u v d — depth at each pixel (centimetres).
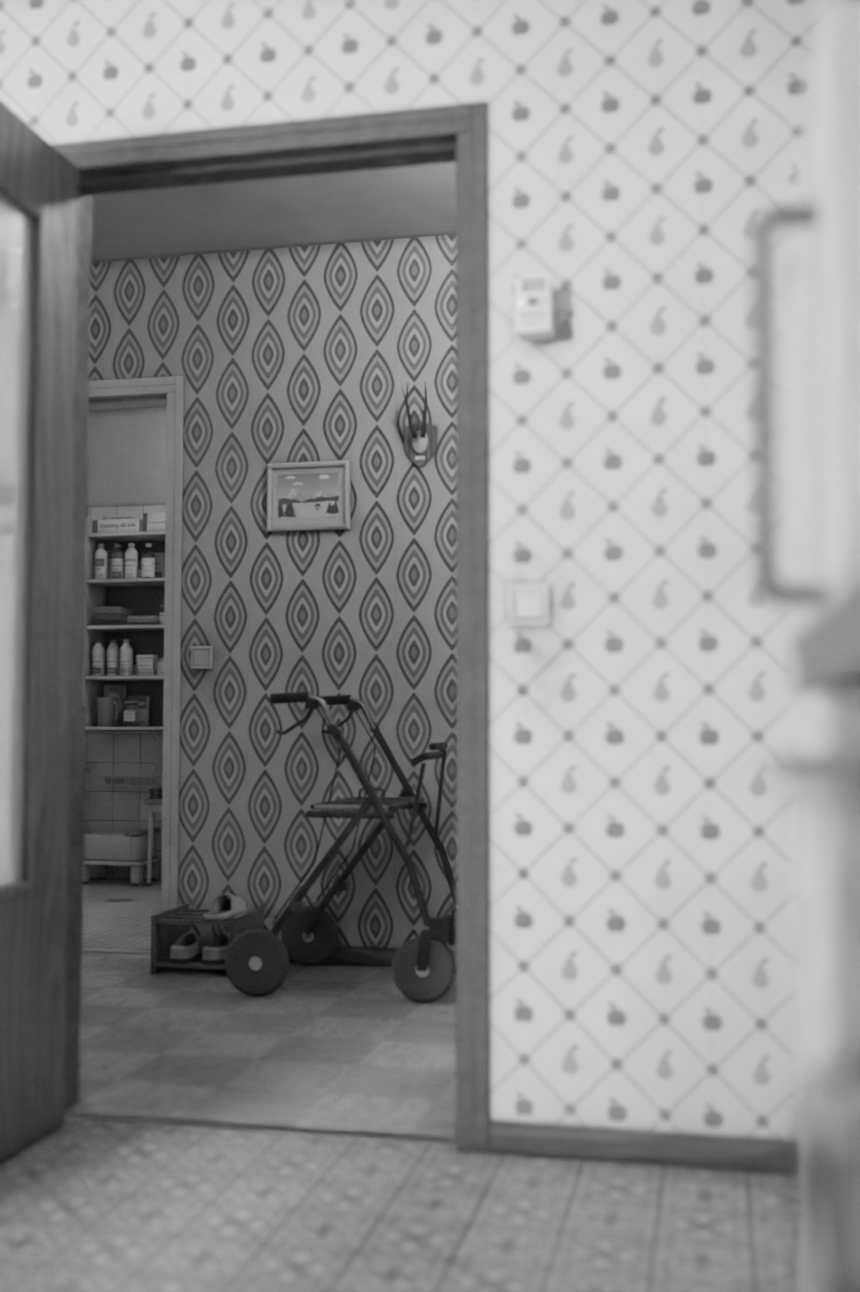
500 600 262.7
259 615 469.9
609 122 263.1
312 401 470.0
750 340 255.0
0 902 250.4
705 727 253.0
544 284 256.1
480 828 260.1
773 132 256.2
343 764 460.5
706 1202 229.9
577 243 263.2
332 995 404.3
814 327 109.7
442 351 460.8
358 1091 299.0
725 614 253.3
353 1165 249.0
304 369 471.2
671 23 261.5
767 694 250.9
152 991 410.1
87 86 287.9
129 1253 207.7
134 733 708.7
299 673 465.7
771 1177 242.6
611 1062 253.4
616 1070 253.1
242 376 476.1
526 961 257.8
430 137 270.8
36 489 265.0
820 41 102.6
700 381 256.6
